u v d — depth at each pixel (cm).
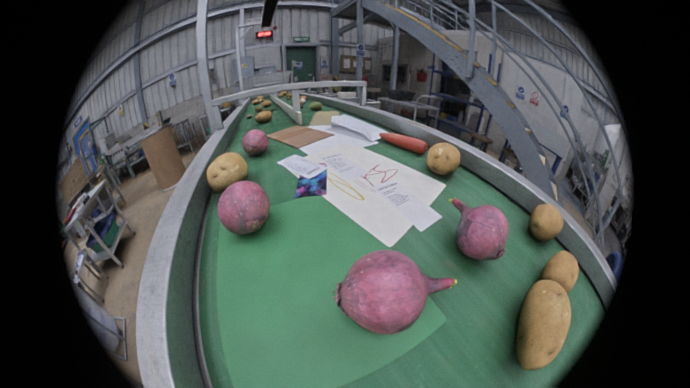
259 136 38.7
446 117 238.2
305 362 9.6
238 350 9.3
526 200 23.6
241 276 16.0
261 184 31.4
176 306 8.8
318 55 366.8
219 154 39.9
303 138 50.8
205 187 26.8
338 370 9.2
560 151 80.2
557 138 80.1
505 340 8.0
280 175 34.0
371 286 9.9
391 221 23.8
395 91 243.0
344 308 11.0
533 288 9.0
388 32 392.9
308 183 31.4
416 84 358.8
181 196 20.0
